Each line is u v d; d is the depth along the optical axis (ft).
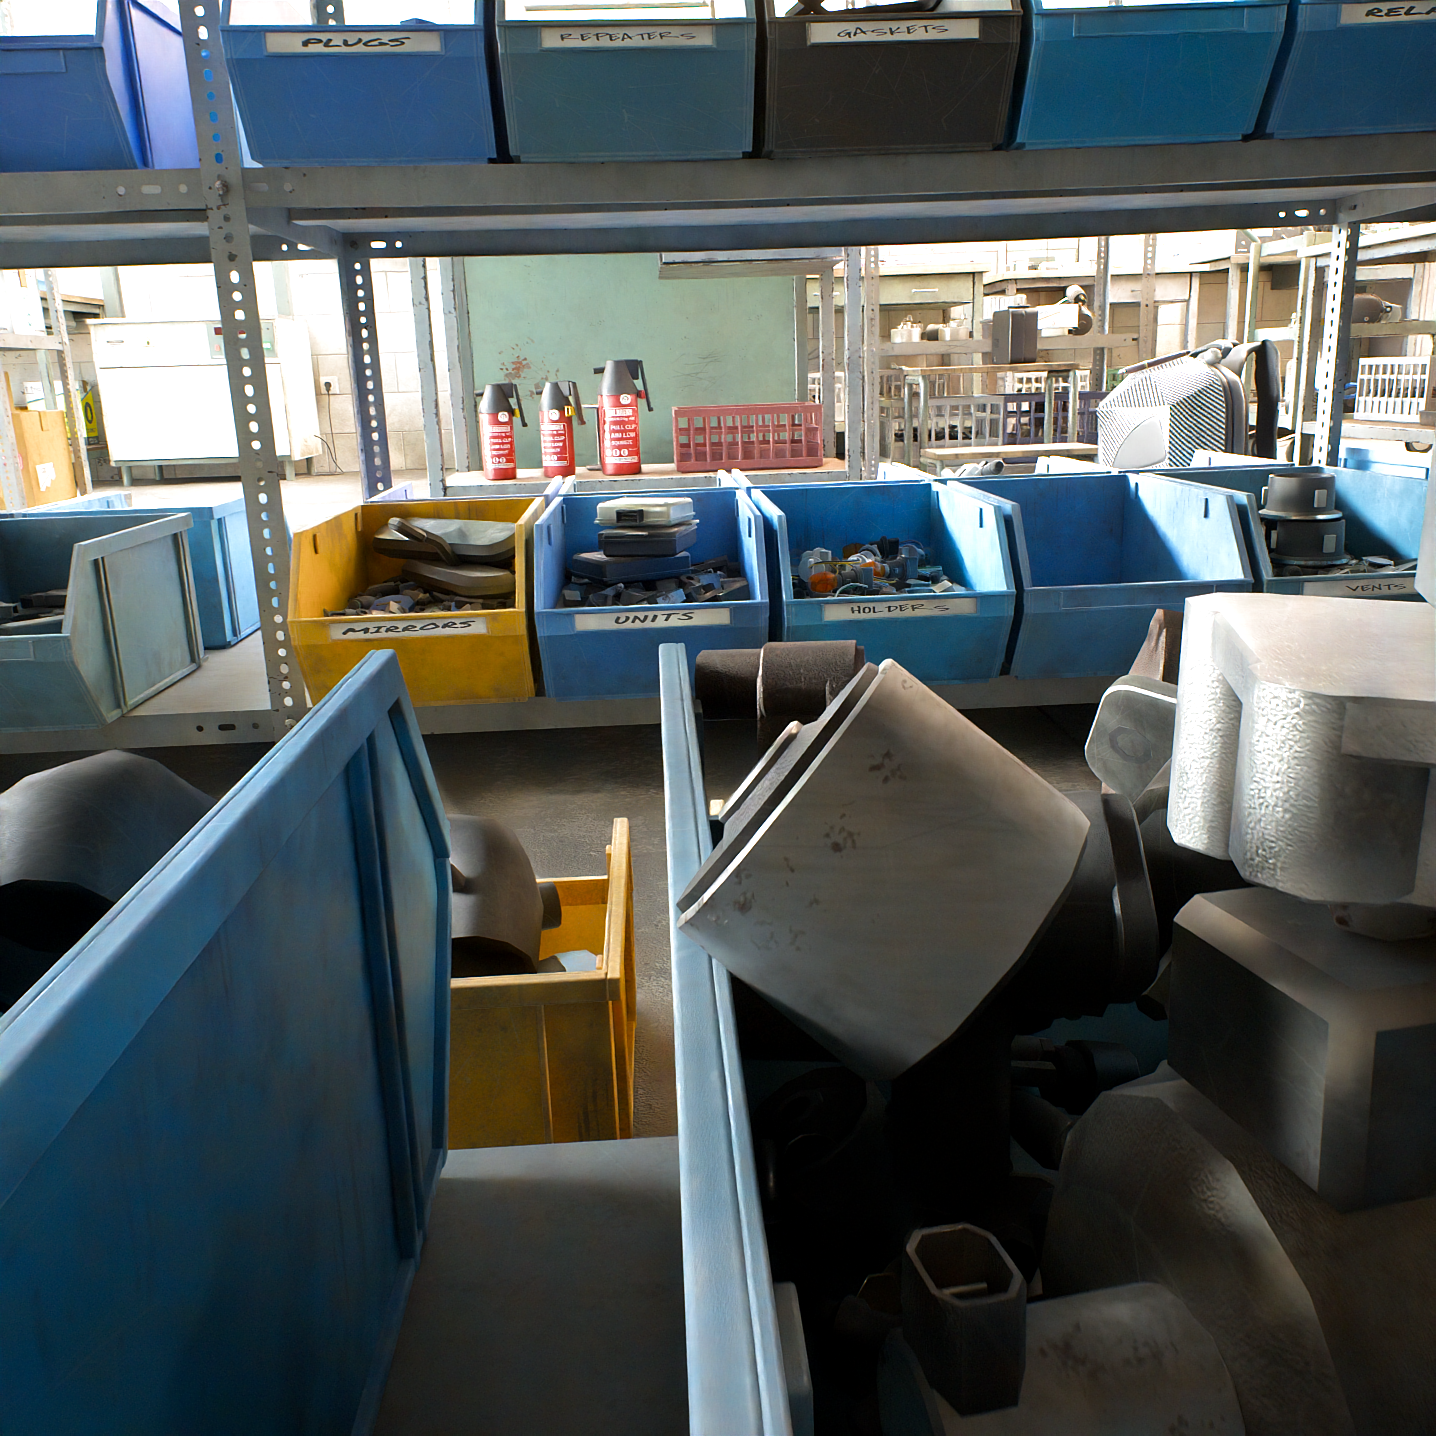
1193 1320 0.614
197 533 5.845
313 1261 1.249
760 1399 0.431
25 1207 0.713
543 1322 1.567
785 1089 1.681
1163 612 1.809
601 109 4.280
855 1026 0.673
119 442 20.651
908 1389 0.600
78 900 1.521
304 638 4.538
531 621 4.879
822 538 5.739
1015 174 4.514
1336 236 6.546
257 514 4.667
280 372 20.534
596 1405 1.440
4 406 12.140
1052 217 6.475
